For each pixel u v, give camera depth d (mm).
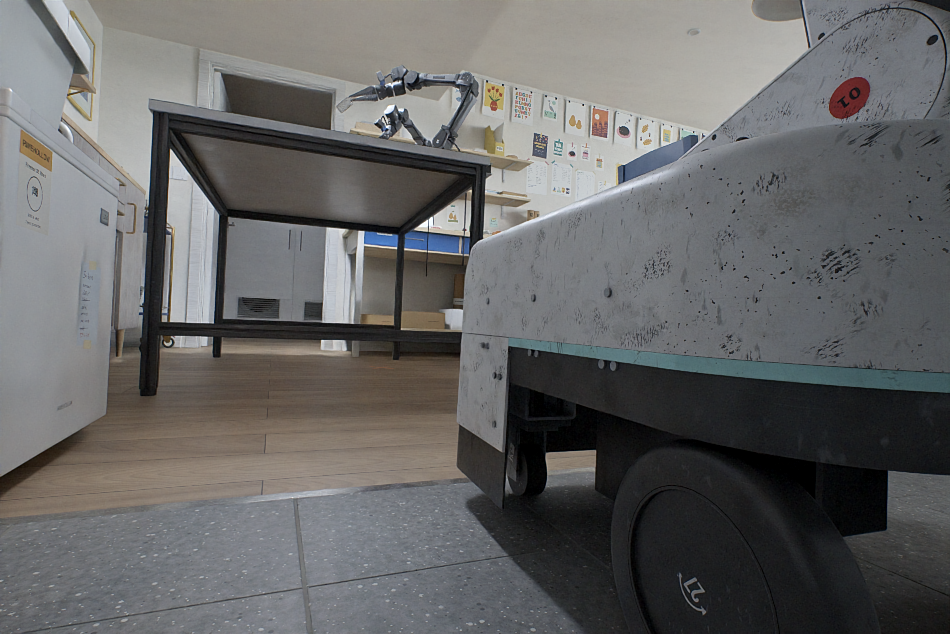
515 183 4411
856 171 262
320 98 4544
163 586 463
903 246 255
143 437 993
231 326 1543
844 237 263
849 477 517
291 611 431
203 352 3098
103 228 972
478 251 682
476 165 1826
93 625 403
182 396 1484
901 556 597
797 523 262
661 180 343
